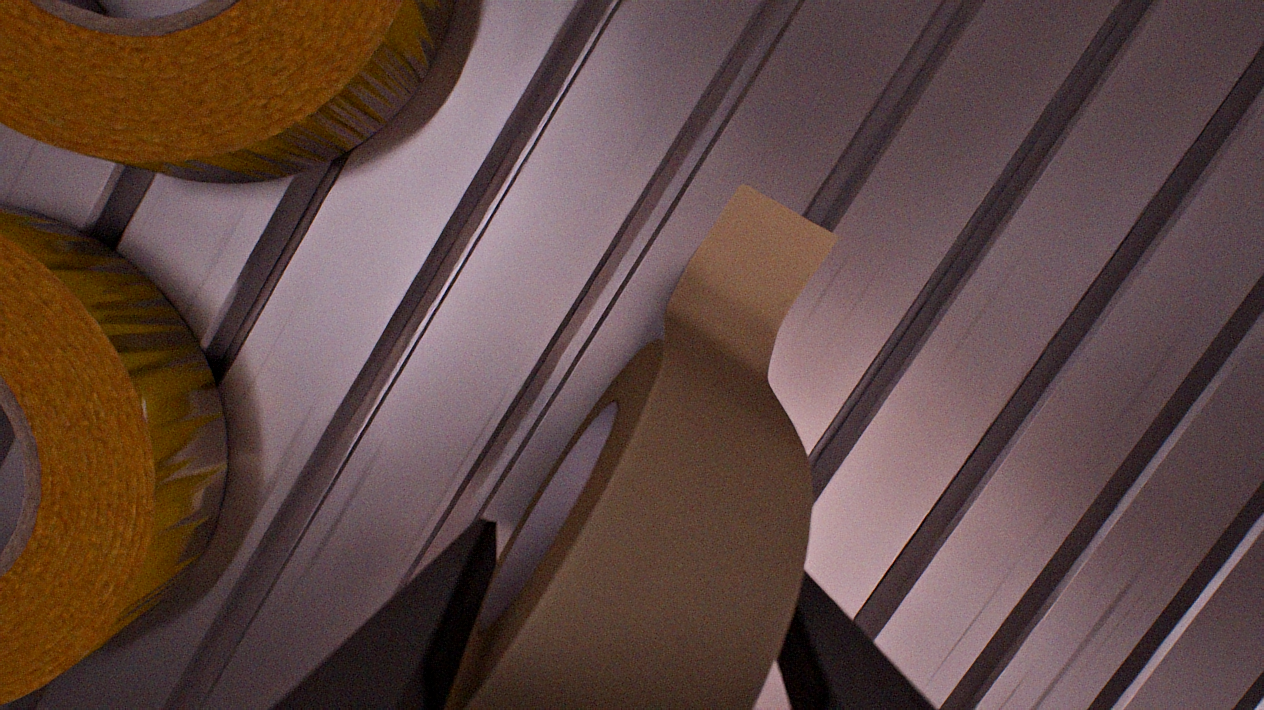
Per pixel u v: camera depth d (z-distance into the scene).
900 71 0.160
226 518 0.158
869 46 0.147
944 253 0.155
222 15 0.119
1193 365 0.161
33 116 0.120
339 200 0.149
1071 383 0.160
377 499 0.159
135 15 0.142
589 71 0.146
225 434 0.154
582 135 0.148
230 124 0.122
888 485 0.162
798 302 0.155
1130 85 0.151
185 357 0.145
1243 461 0.165
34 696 0.176
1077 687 0.172
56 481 0.130
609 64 0.146
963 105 0.150
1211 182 0.154
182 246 0.149
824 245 0.153
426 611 0.075
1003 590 0.168
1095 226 0.155
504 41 0.145
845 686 0.067
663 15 0.145
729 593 0.074
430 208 0.150
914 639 0.169
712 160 0.150
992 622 0.169
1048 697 0.172
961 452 0.162
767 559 0.077
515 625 0.074
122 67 0.120
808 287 0.155
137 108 0.121
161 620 0.162
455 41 0.145
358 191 0.148
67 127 0.121
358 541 0.160
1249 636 0.172
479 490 0.172
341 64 0.121
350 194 0.149
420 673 0.067
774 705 0.170
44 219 0.142
